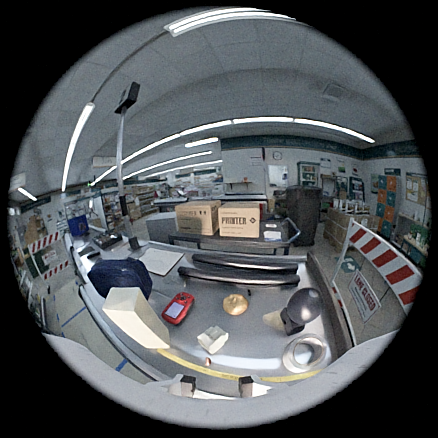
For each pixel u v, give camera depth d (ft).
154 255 2.208
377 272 2.090
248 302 1.157
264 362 0.444
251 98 5.595
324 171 9.531
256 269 1.657
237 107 6.942
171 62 1.987
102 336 1.348
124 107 1.510
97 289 0.890
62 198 11.621
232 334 0.785
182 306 1.070
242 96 5.446
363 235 1.471
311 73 1.734
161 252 2.331
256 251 7.143
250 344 0.654
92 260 1.751
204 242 2.619
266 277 1.350
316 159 9.504
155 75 2.547
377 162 4.177
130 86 1.179
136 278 1.012
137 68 1.580
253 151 11.548
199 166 36.425
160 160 21.330
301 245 6.656
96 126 4.209
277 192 11.094
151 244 2.717
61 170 5.801
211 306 1.144
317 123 5.709
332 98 2.747
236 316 0.991
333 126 5.051
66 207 12.926
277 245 2.147
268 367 0.385
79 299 2.220
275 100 5.377
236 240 2.527
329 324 0.544
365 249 1.328
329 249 5.719
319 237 7.484
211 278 1.484
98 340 1.090
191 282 1.544
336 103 3.006
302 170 9.765
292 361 0.323
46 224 7.044
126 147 10.567
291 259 1.767
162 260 2.047
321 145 8.719
